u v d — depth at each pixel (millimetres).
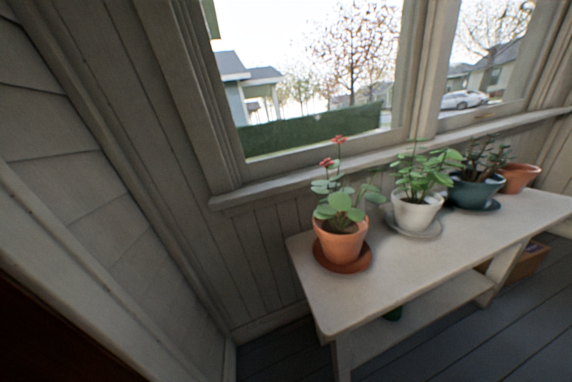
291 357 716
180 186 468
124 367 293
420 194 509
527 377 566
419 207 428
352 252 388
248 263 646
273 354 736
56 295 222
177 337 445
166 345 374
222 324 692
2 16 259
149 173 434
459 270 367
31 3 285
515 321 701
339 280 390
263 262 665
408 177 476
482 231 450
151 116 393
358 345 574
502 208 518
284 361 708
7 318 208
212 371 571
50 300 220
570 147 928
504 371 586
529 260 767
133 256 380
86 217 304
